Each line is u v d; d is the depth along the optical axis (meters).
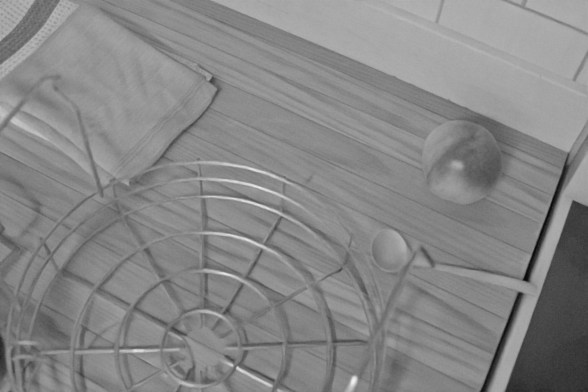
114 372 0.674
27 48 0.858
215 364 0.684
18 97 0.780
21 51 0.855
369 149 0.815
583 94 0.755
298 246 0.750
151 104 0.811
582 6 0.689
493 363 0.735
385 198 0.784
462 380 0.689
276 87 0.851
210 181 0.783
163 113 0.809
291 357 0.692
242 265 0.736
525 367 0.690
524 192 0.798
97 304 0.707
